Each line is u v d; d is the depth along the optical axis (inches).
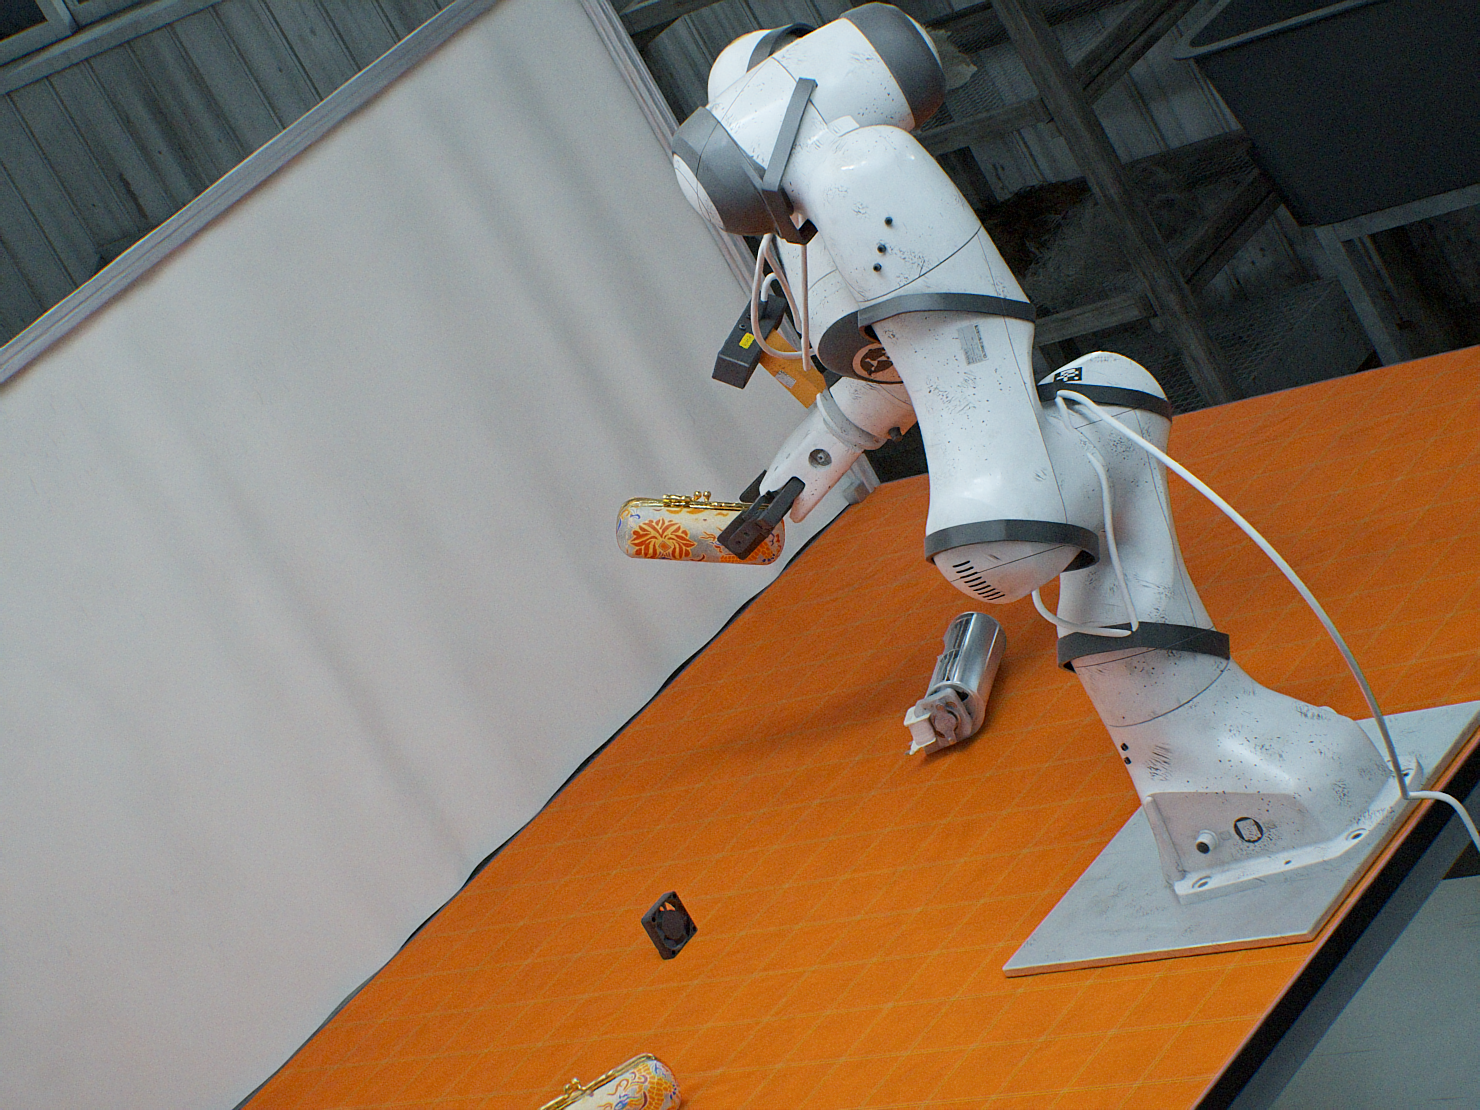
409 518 166.49
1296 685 141.09
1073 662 129.17
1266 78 222.26
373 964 161.58
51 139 308.34
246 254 162.80
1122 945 129.23
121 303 158.34
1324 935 123.74
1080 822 140.19
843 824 150.74
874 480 183.20
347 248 166.34
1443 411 156.61
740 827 155.62
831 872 147.35
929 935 138.31
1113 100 255.31
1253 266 256.48
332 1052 156.37
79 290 156.61
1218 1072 119.54
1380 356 229.86
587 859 160.79
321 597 163.06
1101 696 128.95
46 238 314.43
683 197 179.19
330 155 166.40
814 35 127.51
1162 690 127.99
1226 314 255.08
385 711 164.42
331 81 289.78
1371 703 123.55
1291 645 144.34
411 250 168.61
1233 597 150.94
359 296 166.48
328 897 160.64
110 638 155.80
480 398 169.87
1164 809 129.25
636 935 151.38
